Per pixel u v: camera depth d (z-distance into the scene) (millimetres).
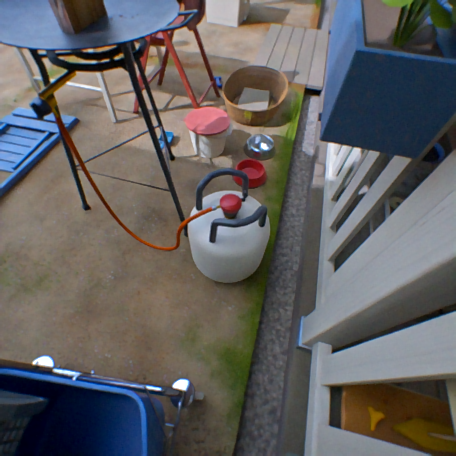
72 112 1653
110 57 686
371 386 678
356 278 554
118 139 1509
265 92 1751
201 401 796
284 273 1156
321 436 615
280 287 1118
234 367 851
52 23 624
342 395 673
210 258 828
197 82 1910
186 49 2229
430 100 341
